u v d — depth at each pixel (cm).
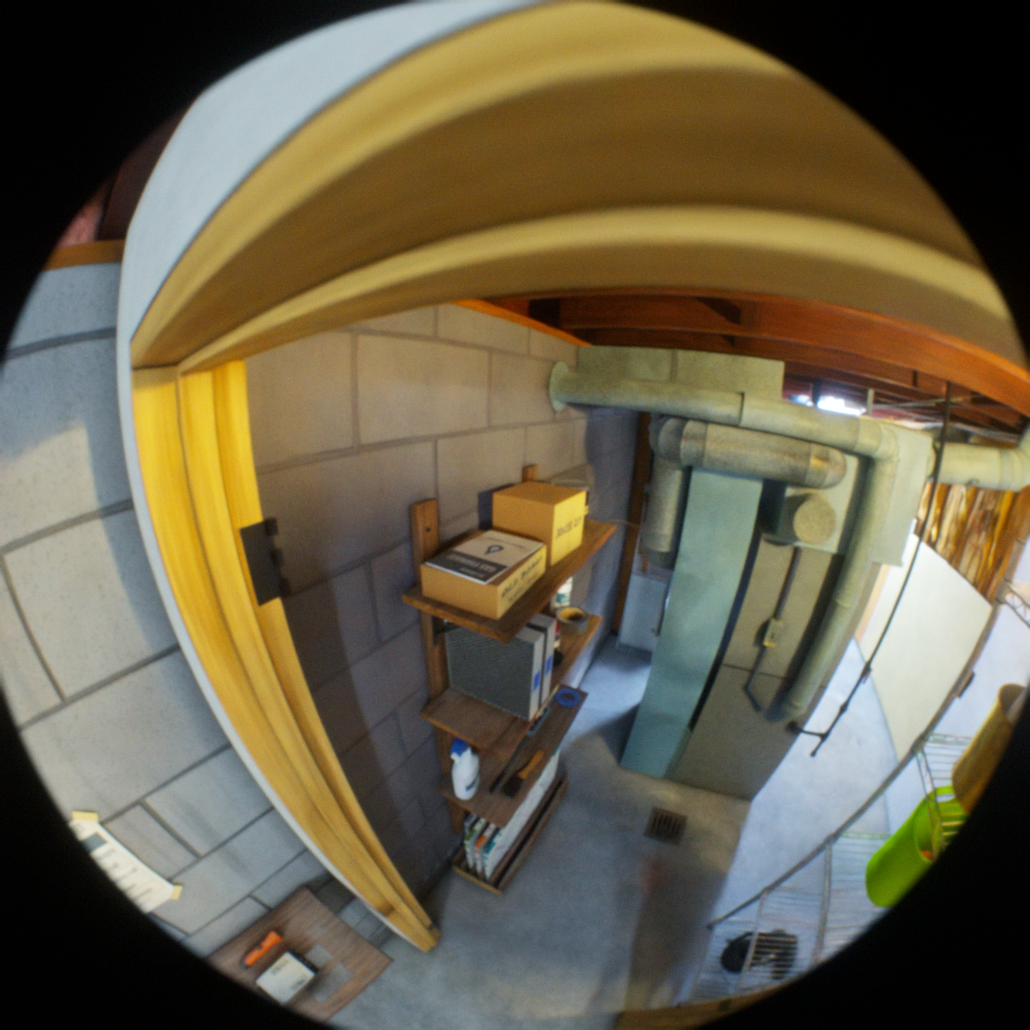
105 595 27.8
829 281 5.5
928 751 103.2
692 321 95.6
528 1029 52.8
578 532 98.3
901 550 92.5
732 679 140.7
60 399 19.6
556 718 129.5
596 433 171.4
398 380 64.6
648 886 115.0
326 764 43.7
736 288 10.1
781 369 100.9
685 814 149.9
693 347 130.7
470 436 87.7
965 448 70.7
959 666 112.5
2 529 14.8
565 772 182.4
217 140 6.3
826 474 89.8
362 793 73.6
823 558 110.7
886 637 214.3
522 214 7.0
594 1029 50.6
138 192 14.2
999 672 71.0
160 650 34.7
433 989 69.2
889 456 80.9
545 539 86.9
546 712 128.9
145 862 25.0
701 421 112.0
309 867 58.0
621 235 6.3
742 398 94.7
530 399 109.8
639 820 150.3
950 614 135.5
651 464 333.1
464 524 93.0
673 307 96.9
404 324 62.0
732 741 147.5
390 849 86.0
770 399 91.8
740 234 5.2
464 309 75.2
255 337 14.7
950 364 56.4
